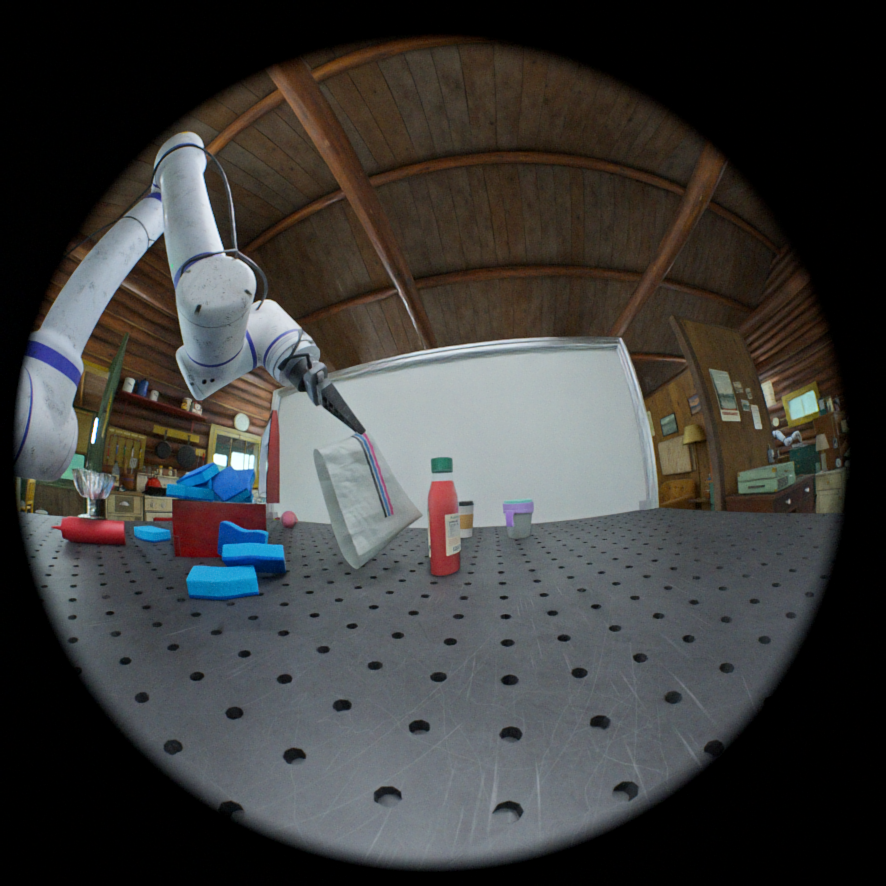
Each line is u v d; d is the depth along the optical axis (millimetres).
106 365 775
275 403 1200
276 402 1208
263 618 177
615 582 226
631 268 1859
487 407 933
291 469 1137
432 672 130
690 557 202
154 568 188
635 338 2706
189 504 311
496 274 2295
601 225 1547
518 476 863
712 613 83
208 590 179
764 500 464
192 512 313
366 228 876
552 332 2987
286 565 371
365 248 2187
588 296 2396
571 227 1696
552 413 864
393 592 296
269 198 1238
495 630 184
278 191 1196
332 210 1720
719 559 153
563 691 88
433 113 643
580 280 2241
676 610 118
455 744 63
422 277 2530
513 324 2987
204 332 168
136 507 945
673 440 2167
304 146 752
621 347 781
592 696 75
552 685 97
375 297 2644
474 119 700
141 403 1268
